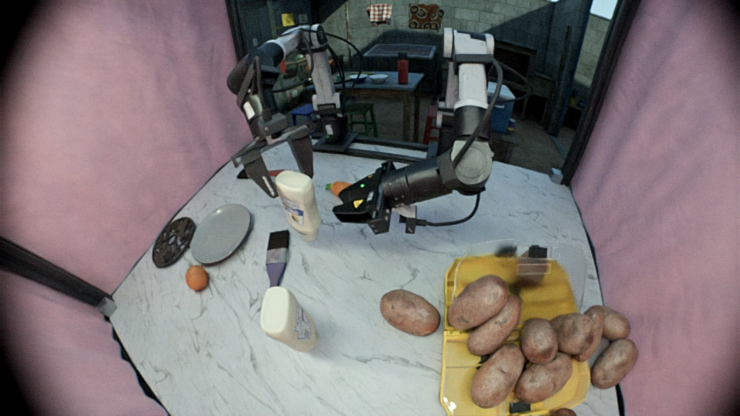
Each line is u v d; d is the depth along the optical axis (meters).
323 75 0.567
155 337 0.288
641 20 0.209
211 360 0.286
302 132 0.345
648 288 0.215
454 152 0.290
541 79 2.411
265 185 0.332
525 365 0.266
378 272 0.446
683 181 0.172
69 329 0.163
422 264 0.455
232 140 0.796
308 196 0.353
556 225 0.507
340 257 0.473
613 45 0.282
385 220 0.310
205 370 0.268
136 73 0.313
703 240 0.133
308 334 0.299
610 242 0.365
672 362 0.132
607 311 0.266
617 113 0.343
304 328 0.288
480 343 0.263
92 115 0.247
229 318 0.358
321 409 0.255
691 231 0.152
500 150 1.595
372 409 0.259
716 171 0.121
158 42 0.335
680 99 0.169
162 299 0.359
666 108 0.198
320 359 0.321
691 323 0.126
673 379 0.123
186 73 0.474
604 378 0.197
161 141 0.466
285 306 0.248
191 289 0.393
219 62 0.585
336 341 0.346
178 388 0.228
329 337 0.351
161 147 0.472
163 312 0.335
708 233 0.128
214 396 0.237
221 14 0.480
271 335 0.225
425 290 0.414
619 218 0.346
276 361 0.309
